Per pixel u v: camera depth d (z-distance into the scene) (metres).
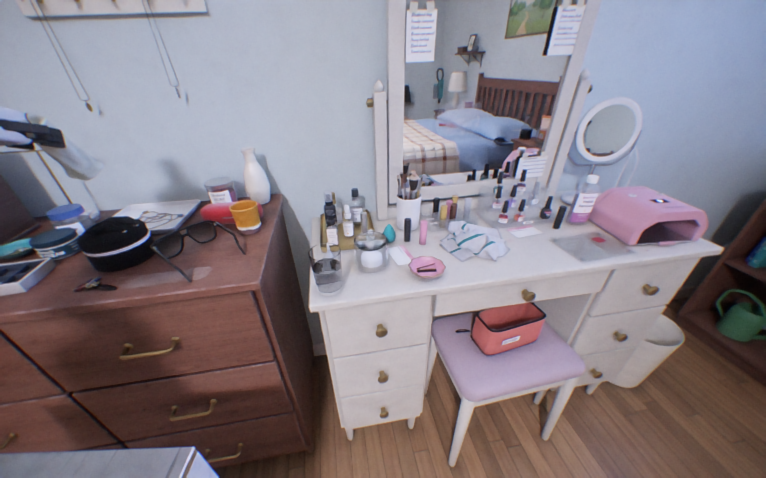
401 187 0.898
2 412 0.666
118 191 0.893
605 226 0.859
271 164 0.922
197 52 0.744
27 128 0.427
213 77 0.778
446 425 1.140
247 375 0.731
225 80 0.785
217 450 0.896
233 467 1.049
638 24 0.872
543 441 1.079
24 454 0.420
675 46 0.923
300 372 0.968
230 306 0.606
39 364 0.609
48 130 0.446
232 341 0.660
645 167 1.154
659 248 0.779
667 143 1.110
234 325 0.635
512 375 0.824
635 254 0.760
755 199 1.347
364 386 0.871
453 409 1.191
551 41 0.776
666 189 1.231
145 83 0.762
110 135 0.811
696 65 0.966
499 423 1.138
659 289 0.800
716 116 1.081
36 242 0.641
